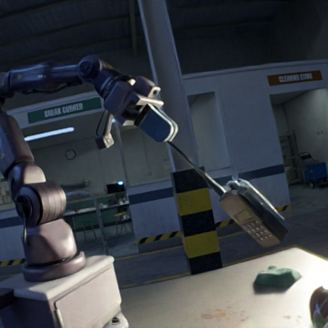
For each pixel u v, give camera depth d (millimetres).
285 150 9266
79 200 8220
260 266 824
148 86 470
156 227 4755
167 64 2837
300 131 8611
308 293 581
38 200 509
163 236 4754
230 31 9140
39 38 7258
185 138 2816
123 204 5974
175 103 2825
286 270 686
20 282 498
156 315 653
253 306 596
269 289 659
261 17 8408
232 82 4935
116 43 8649
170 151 2697
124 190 8456
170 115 2817
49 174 8790
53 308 437
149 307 704
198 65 9218
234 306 618
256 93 4953
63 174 8816
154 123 472
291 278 651
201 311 630
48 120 4723
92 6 6465
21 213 519
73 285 493
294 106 8657
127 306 732
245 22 8532
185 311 646
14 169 545
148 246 4730
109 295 572
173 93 2828
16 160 550
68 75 526
